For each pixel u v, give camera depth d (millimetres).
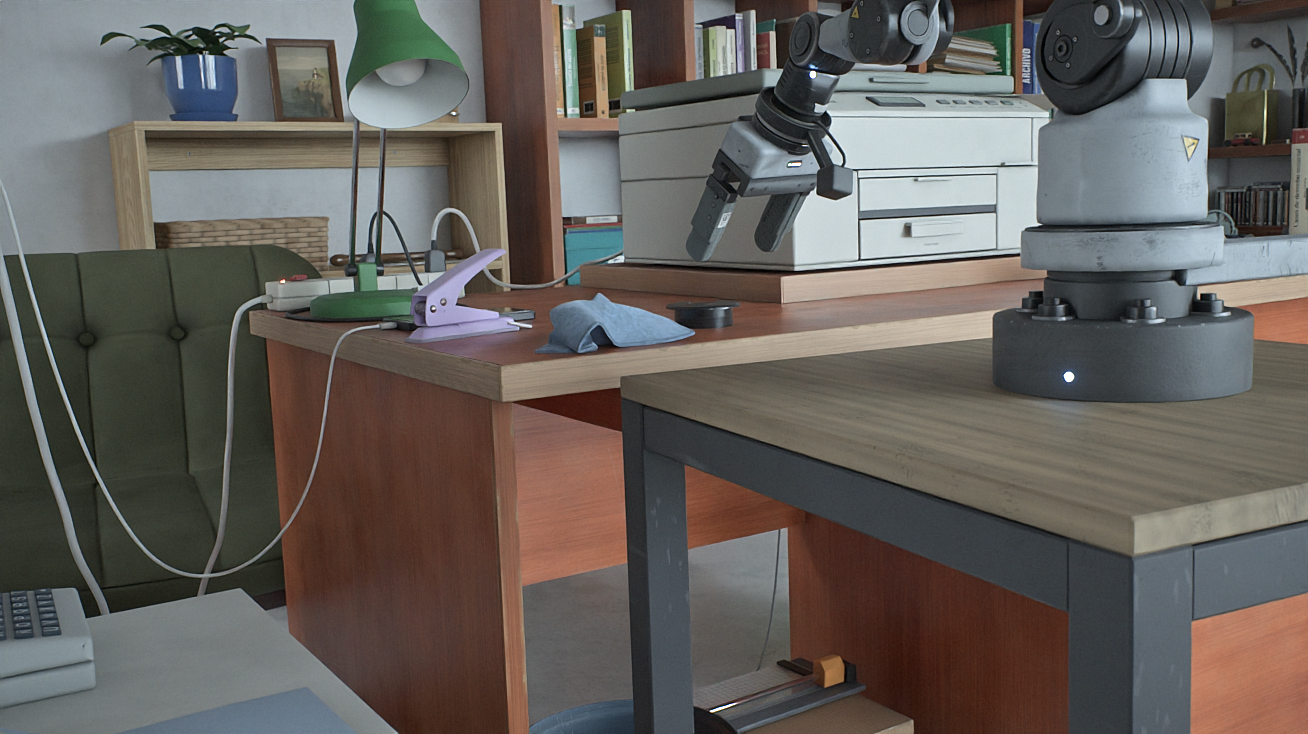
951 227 1615
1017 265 1690
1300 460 578
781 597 2726
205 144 2862
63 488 2114
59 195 2728
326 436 1459
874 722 1767
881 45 966
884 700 1976
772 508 2058
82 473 2151
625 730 1467
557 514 1837
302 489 1563
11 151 2672
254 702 638
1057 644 1669
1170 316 767
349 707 639
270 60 2832
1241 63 4939
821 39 1048
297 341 1466
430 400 1178
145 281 2268
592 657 2412
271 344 1615
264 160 2936
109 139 2759
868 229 1554
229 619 783
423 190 3176
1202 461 582
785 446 719
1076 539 519
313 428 1499
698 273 1613
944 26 992
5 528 1811
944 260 1672
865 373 894
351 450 1388
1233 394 753
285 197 2989
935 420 706
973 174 1705
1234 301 1545
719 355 1124
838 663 1872
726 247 1607
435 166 3188
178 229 2608
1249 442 620
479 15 3217
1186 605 508
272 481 2080
